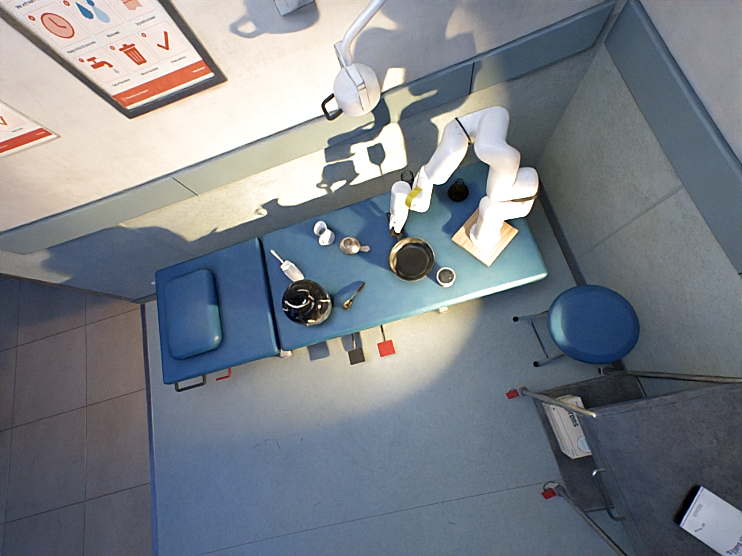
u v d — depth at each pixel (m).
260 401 2.125
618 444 0.971
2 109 0.933
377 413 1.965
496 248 1.422
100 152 1.130
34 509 2.277
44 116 0.977
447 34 1.034
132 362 2.378
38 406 2.451
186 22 0.830
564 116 1.566
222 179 1.366
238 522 1.990
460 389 1.902
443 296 1.441
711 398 0.954
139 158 1.190
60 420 2.390
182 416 2.211
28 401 2.477
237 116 1.121
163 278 1.758
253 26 0.875
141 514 2.122
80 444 2.316
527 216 2.038
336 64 1.032
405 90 1.167
